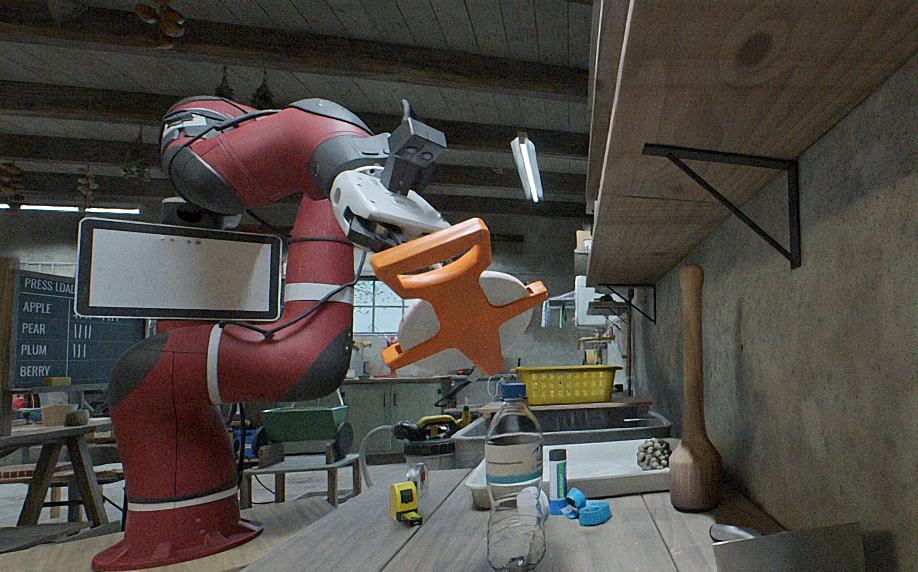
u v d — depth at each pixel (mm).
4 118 2942
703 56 387
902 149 414
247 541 792
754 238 760
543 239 5763
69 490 2589
